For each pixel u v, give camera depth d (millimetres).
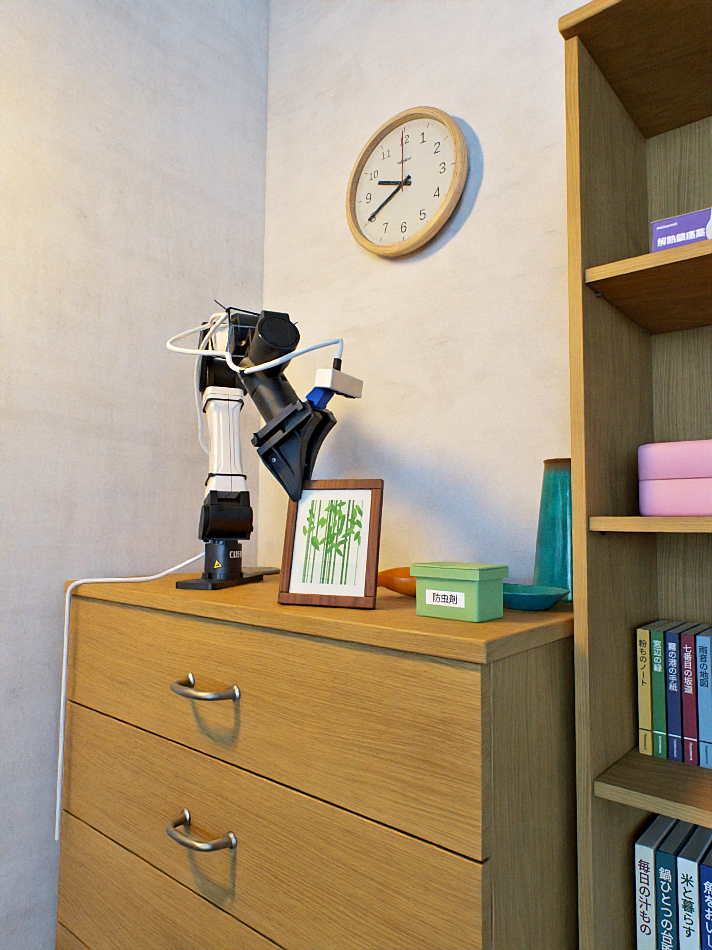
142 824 930
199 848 781
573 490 722
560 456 1034
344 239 1377
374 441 1286
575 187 744
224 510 1052
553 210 1070
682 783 687
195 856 847
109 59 1257
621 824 755
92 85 1227
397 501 1239
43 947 1091
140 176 1298
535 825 664
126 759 968
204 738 851
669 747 757
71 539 1158
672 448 719
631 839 779
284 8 1560
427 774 626
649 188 951
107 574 1208
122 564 1232
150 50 1329
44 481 1126
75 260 1186
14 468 1089
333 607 804
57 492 1143
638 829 800
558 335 1050
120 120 1269
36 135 1141
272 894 751
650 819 837
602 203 798
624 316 845
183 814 858
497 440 1109
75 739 1070
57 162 1168
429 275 1226
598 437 752
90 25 1229
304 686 740
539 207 1087
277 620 765
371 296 1317
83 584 1073
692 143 917
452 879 600
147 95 1319
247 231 1510
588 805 688
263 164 1558
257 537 1493
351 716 692
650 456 734
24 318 1112
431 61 1257
